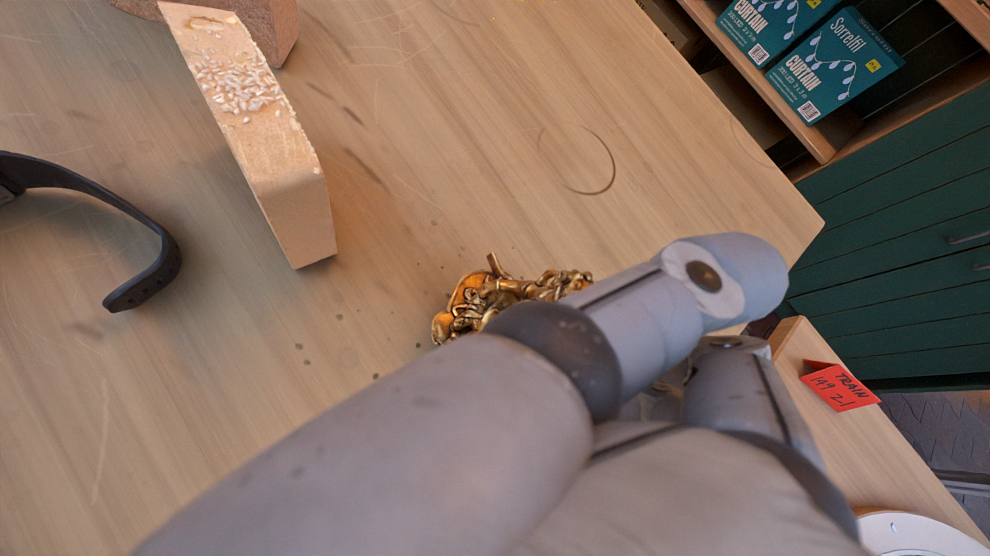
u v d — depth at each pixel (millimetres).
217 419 142
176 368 143
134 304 143
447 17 271
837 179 1160
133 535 123
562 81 289
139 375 139
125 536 122
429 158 219
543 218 232
